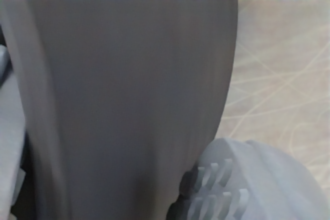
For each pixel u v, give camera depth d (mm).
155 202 100
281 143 184
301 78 179
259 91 181
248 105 182
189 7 113
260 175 81
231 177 84
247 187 78
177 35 106
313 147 183
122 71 83
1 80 76
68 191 68
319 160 183
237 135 185
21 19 64
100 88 76
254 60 180
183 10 110
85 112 72
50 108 66
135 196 89
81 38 73
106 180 77
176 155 108
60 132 67
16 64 65
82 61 73
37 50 65
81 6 74
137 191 89
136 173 88
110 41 80
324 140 182
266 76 180
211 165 90
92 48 75
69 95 69
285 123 182
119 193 82
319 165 183
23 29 65
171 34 103
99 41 77
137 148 88
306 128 182
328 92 179
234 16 155
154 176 97
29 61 65
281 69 179
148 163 93
